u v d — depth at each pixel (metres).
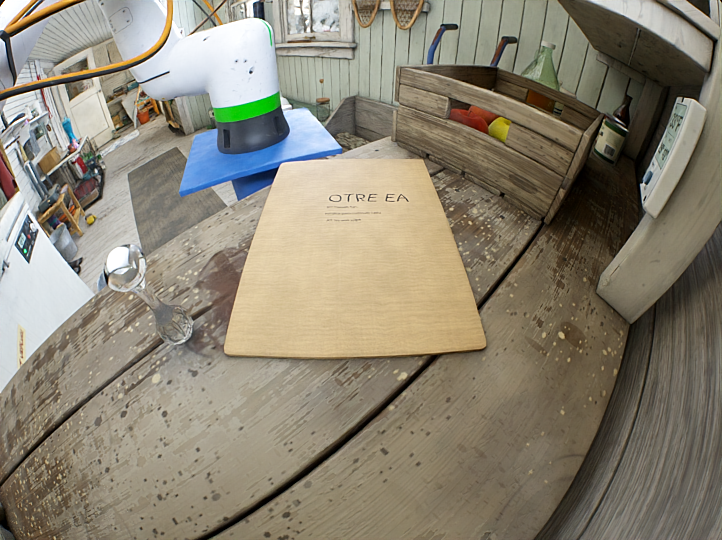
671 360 0.134
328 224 0.293
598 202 0.365
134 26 0.216
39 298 0.478
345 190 0.334
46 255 0.602
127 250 0.135
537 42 0.631
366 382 0.194
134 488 0.121
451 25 0.751
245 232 0.293
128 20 0.197
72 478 0.104
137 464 0.135
